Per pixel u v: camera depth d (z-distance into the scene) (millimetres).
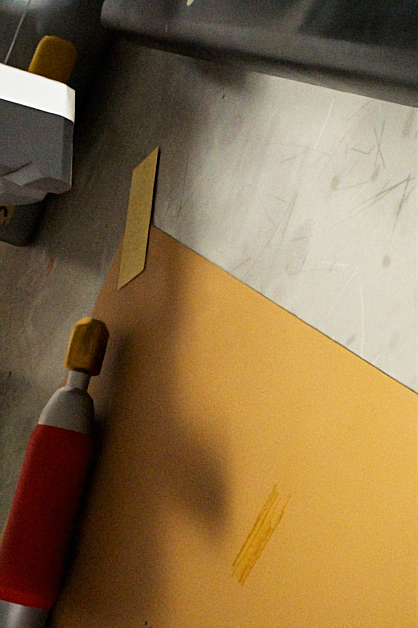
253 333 246
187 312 282
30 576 291
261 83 287
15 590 290
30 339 404
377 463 190
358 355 206
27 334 409
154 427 278
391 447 188
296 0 214
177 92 344
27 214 441
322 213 236
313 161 247
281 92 274
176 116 338
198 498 245
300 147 255
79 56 427
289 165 257
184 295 288
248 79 296
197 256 288
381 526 183
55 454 299
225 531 229
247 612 212
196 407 260
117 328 325
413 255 200
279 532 211
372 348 203
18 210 439
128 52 406
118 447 295
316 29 202
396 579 176
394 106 223
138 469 279
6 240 444
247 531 221
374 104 230
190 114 327
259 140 277
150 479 271
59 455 299
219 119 305
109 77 419
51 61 389
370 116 230
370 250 214
